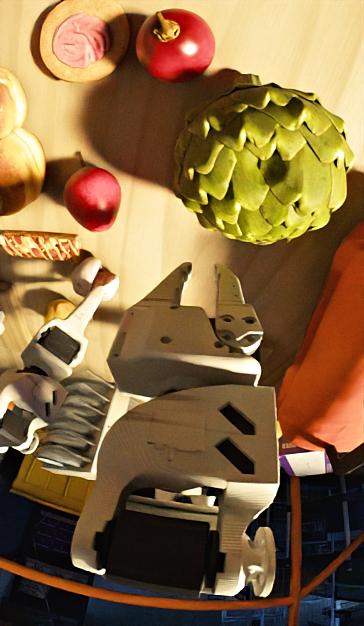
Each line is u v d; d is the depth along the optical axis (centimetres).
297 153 11.0
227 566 5.6
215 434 8.4
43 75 15.7
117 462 8.2
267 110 10.3
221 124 11.3
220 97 12.0
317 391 27.1
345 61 12.2
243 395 9.4
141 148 20.4
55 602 104.4
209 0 10.9
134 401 52.5
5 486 86.3
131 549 6.2
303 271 26.9
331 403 25.9
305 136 10.4
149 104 17.5
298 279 27.7
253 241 17.1
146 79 16.0
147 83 16.2
